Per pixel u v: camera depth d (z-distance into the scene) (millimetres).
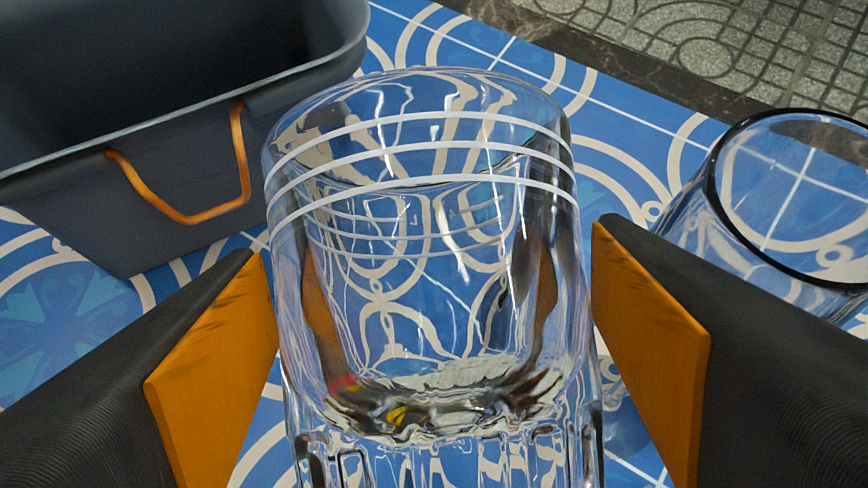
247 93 278
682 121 429
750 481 52
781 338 53
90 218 314
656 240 81
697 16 1523
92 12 326
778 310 58
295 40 392
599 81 449
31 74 337
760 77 1424
